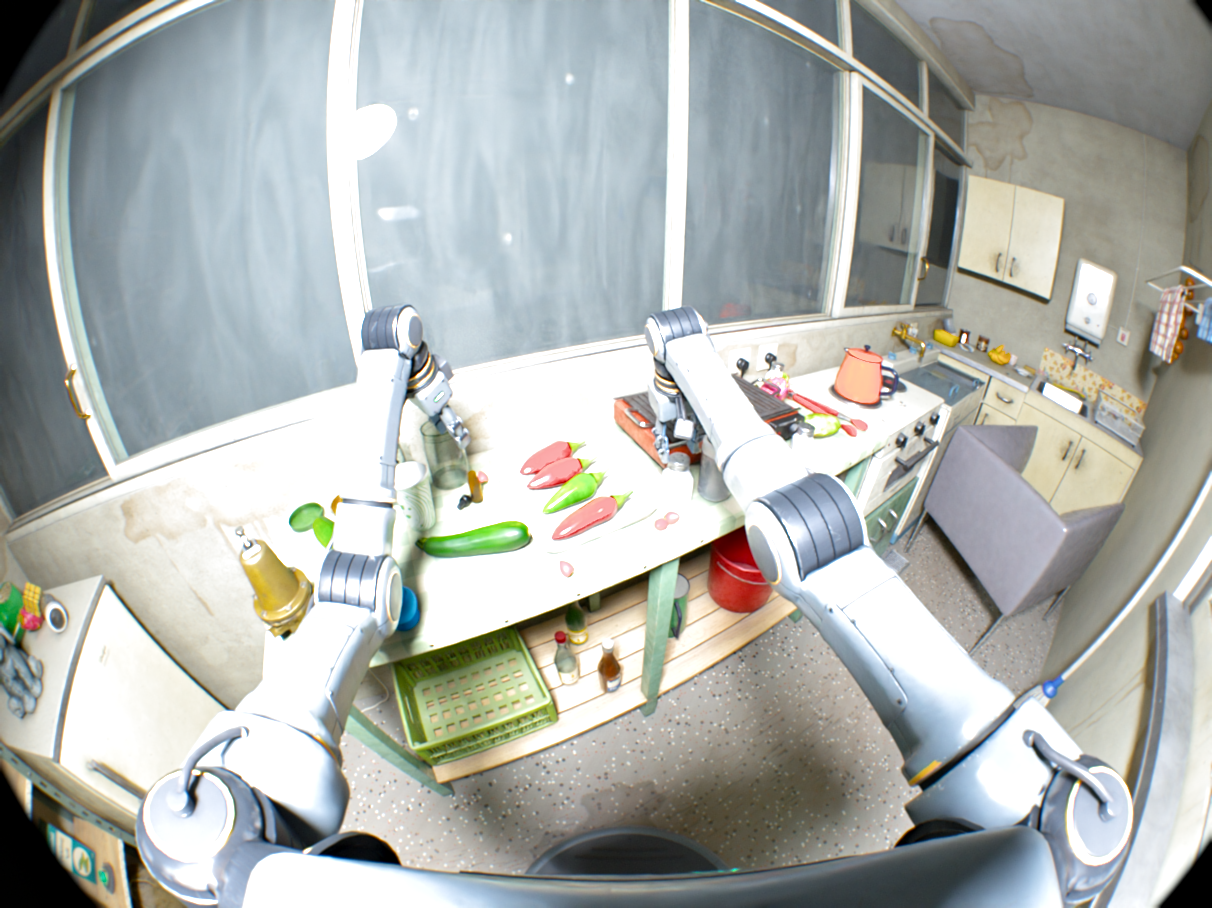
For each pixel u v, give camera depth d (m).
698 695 1.195
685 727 1.093
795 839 0.718
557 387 0.957
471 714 0.958
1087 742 0.336
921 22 0.891
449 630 0.510
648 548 0.671
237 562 0.675
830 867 0.066
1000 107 1.240
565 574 0.600
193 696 0.561
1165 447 0.631
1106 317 1.068
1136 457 0.891
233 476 0.615
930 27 0.897
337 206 0.556
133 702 0.307
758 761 0.967
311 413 0.691
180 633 0.602
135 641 0.417
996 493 1.114
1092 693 0.462
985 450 1.195
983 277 1.838
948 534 1.376
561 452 0.861
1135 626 0.424
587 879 0.089
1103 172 0.835
